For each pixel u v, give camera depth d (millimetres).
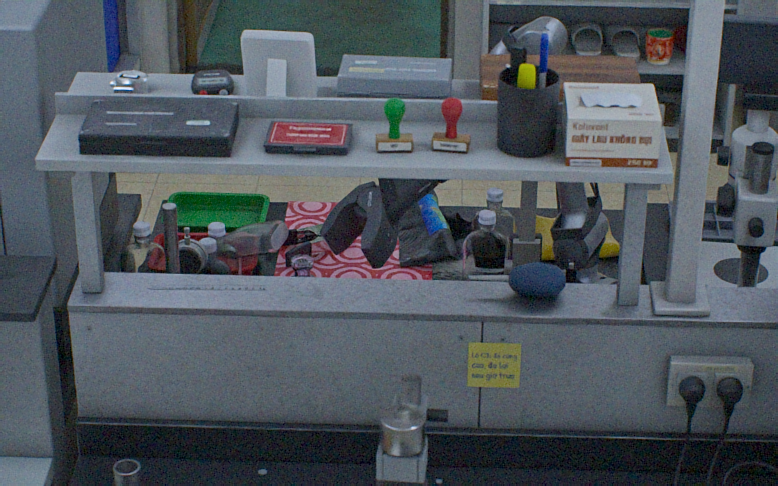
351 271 3134
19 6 2620
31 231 2713
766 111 2906
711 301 2558
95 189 2512
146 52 5713
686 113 2392
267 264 3160
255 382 2598
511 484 2587
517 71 2317
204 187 5190
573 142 2296
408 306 2544
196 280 2608
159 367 2593
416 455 2250
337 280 2610
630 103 2310
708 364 2519
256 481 2592
